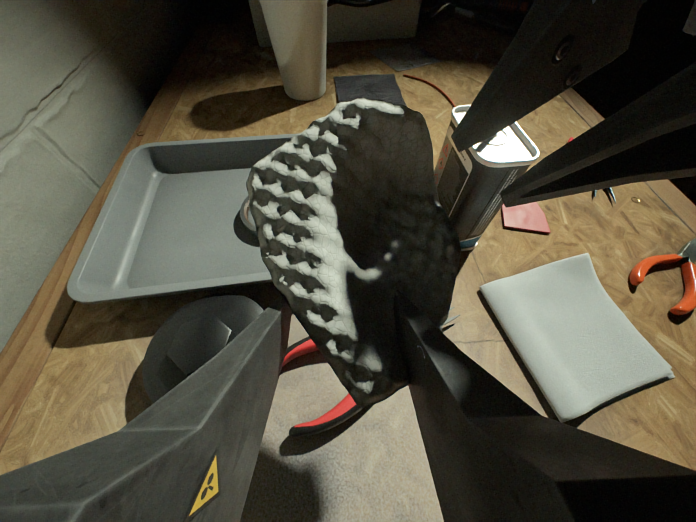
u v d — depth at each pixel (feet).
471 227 0.780
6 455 0.557
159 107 1.275
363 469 0.567
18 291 0.780
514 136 0.655
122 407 0.611
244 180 1.015
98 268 0.726
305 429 0.564
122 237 0.817
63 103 0.949
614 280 0.846
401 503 0.540
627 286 0.836
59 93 0.943
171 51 1.638
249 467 0.250
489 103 0.326
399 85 1.481
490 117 0.344
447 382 0.210
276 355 0.296
